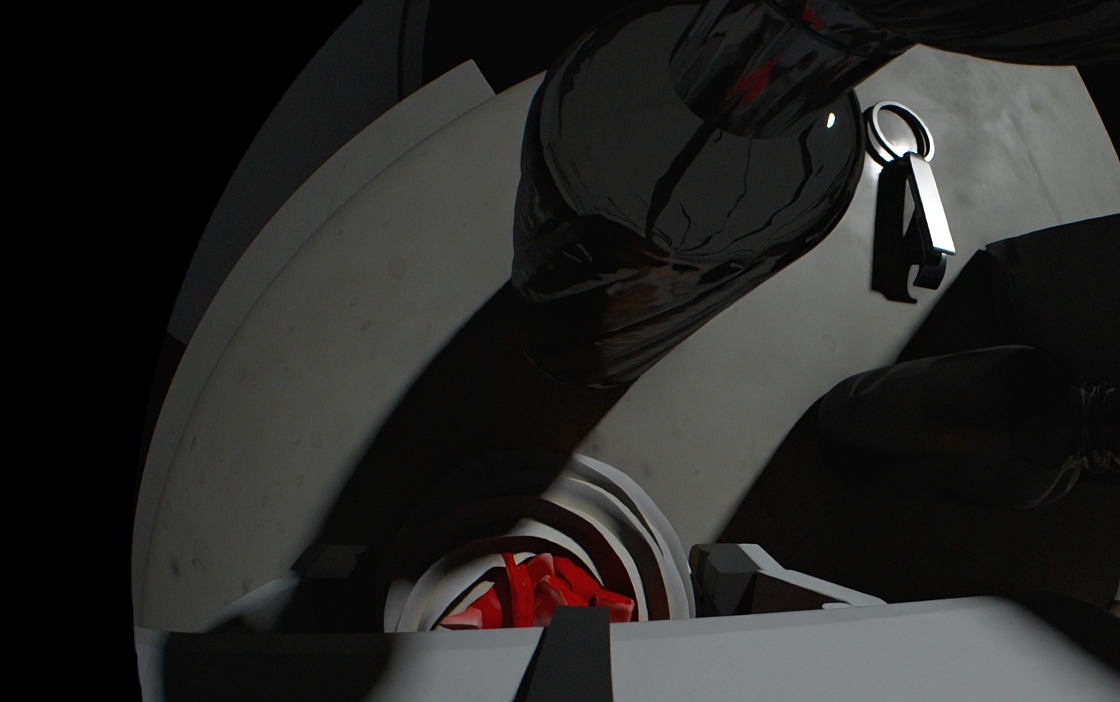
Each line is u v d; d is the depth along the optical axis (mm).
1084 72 1185
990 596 87
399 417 61
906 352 164
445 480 52
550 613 60
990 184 181
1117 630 86
